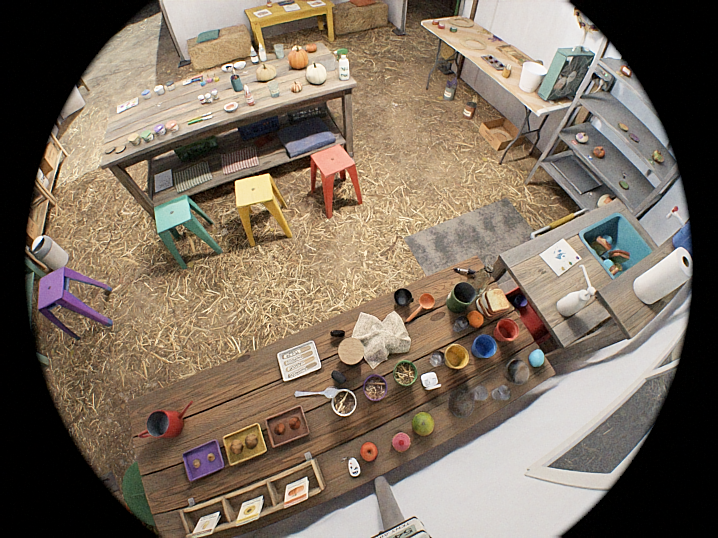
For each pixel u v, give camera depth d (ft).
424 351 3.879
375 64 12.362
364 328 3.984
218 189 8.884
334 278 7.393
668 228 6.349
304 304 7.067
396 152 9.564
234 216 8.368
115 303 7.087
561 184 7.638
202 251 7.815
